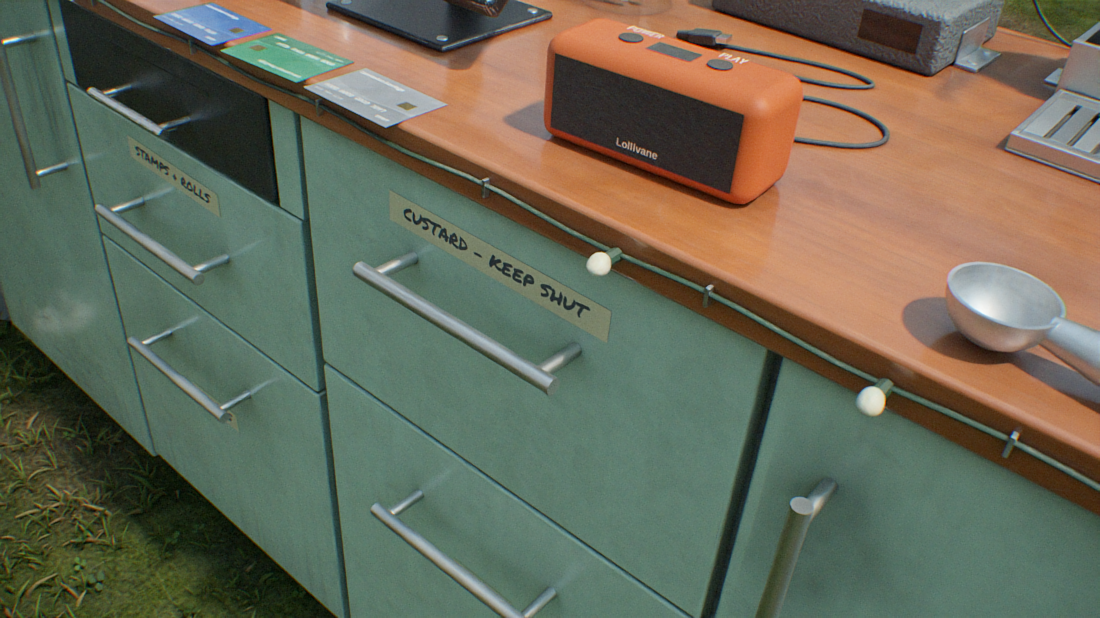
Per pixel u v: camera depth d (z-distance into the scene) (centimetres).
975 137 64.5
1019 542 44.0
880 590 51.0
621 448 60.6
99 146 96.4
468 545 79.1
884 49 74.7
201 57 73.3
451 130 59.8
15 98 97.0
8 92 96.3
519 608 77.9
